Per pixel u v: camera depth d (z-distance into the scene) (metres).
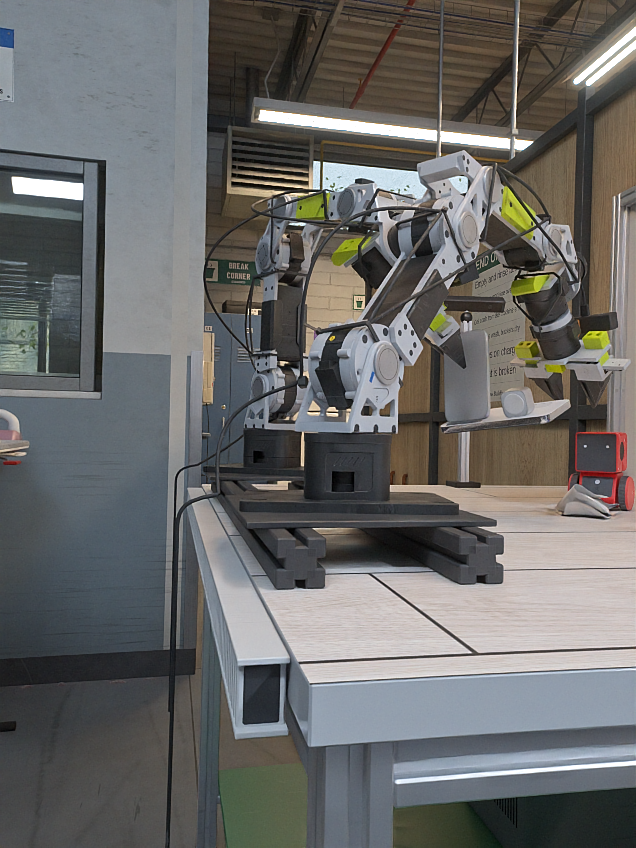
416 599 0.527
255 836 1.272
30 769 1.980
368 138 5.824
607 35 3.844
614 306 1.705
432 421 3.022
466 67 5.133
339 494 0.684
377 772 0.368
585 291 1.963
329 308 5.854
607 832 1.218
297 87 4.612
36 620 2.611
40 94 2.622
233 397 5.226
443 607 0.505
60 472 2.630
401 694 0.361
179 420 2.723
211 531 0.862
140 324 2.694
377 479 0.686
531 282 1.011
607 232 1.894
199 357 2.737
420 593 0.546
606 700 0.386
